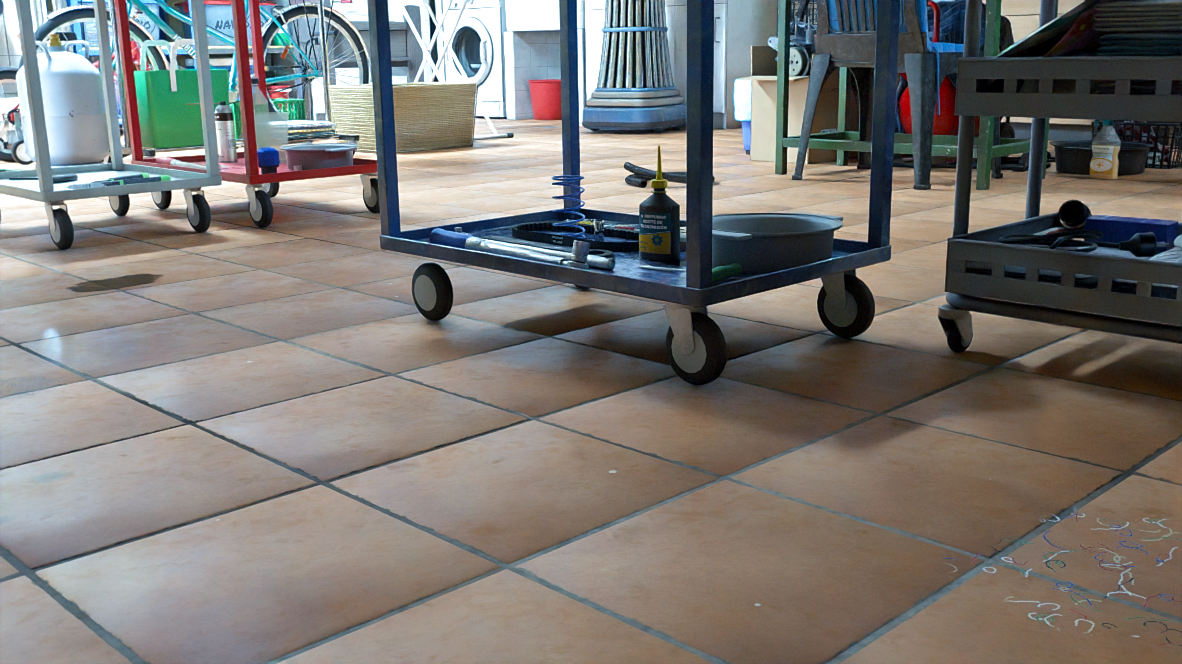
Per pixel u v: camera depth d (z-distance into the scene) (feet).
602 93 20.946
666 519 3.763
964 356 5.659
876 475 4.117
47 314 6.926
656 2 20.783
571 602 3.208
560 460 4.319
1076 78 4.929
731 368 5.521
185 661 2.931
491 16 25.462
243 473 4.239
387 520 3.791
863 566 3.401
